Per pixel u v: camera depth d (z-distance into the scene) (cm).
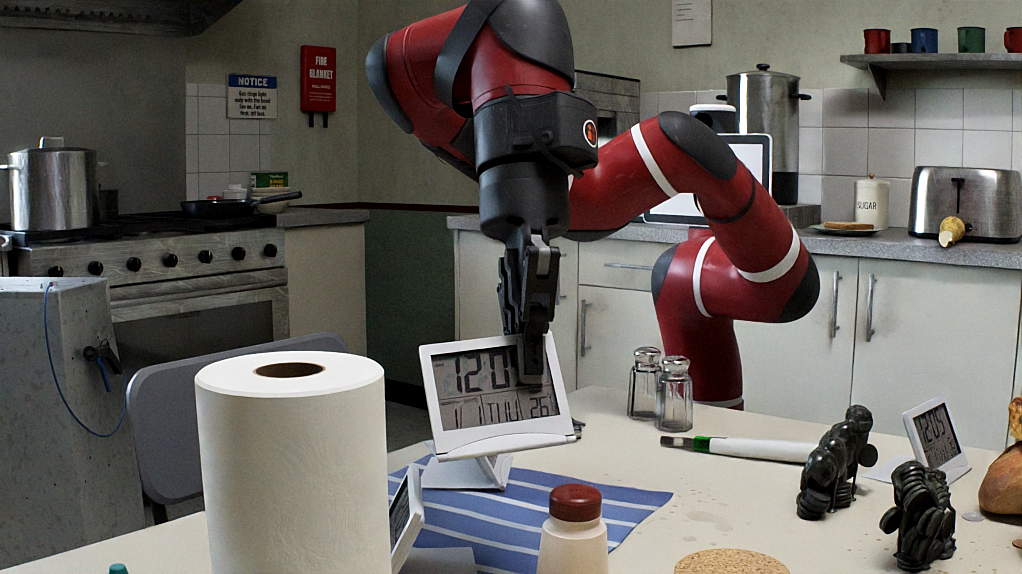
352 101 406.2
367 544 48.4
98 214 248.3
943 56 228.9
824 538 80.0
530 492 93.6
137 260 247.9
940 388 206.0
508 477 98.5
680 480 97.3
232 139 356.1
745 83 250.3
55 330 177.9
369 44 399.8
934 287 204.9
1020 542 75.1
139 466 116.9
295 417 45.0
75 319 183.7
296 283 317.2
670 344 157.8
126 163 319.3
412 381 403.9
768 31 283.6
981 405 199.8
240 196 343.4
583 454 106.7
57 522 184.0
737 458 104.3
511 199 71.3
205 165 347.1
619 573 74.4
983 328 198.1
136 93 319.3
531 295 71.1
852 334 219.5
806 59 276.6
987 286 196.6
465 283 299.2
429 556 76.6
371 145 405.1
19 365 179.4
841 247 215.1
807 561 75.3
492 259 290.9
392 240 402.5
